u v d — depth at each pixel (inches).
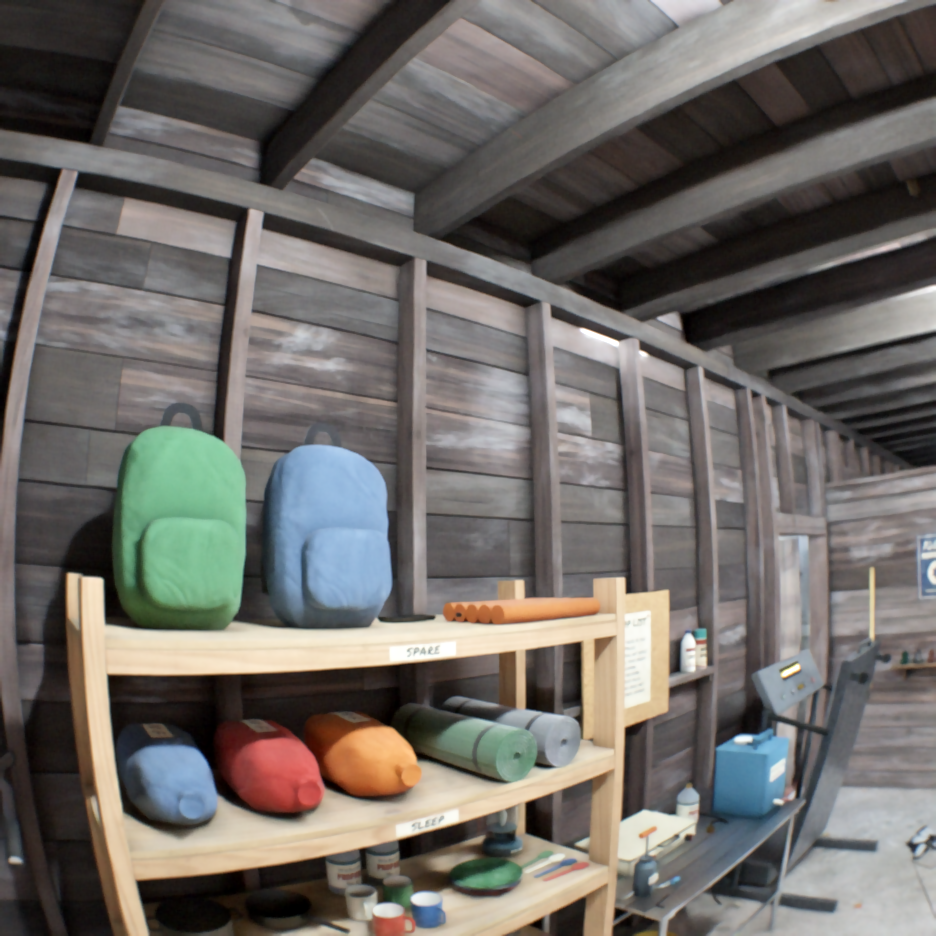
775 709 107.59
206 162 68.81
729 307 124.79
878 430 215.68
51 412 54.79
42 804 46.59
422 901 53.41
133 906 32.07
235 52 56.26
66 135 56.55
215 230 69.10
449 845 77.27
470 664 84.34
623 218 88.68
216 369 67.58
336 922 50.51
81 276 57.92
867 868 96.51
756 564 136.76
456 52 59.80
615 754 65.60
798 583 173.08
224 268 69.42
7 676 44.89
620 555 107.91
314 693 69.55
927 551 143.79
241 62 58.10
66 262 56.78
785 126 66.87
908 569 148.17
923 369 145.02
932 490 144.47
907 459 279.22
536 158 69.13
